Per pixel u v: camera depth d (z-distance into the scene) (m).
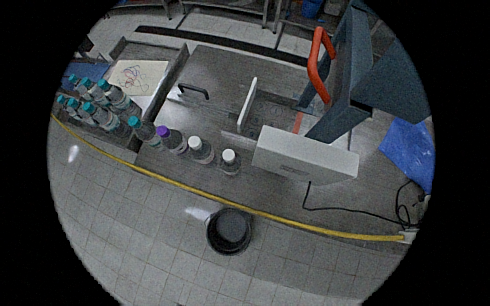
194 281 1.201
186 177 0.631
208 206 1.363
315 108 0.652
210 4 1.812
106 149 1.504
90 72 0.788
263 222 1.326
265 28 1.932
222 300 1.161
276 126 0.688
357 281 1.176
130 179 1.424
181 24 1.970
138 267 1.221
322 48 1.843
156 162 0.647
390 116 0.704
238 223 1.319
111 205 1.359
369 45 0.266
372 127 0.687
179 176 0.632
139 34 1.941
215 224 1.315
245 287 1.189
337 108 0.266
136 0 1.860
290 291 1.176
